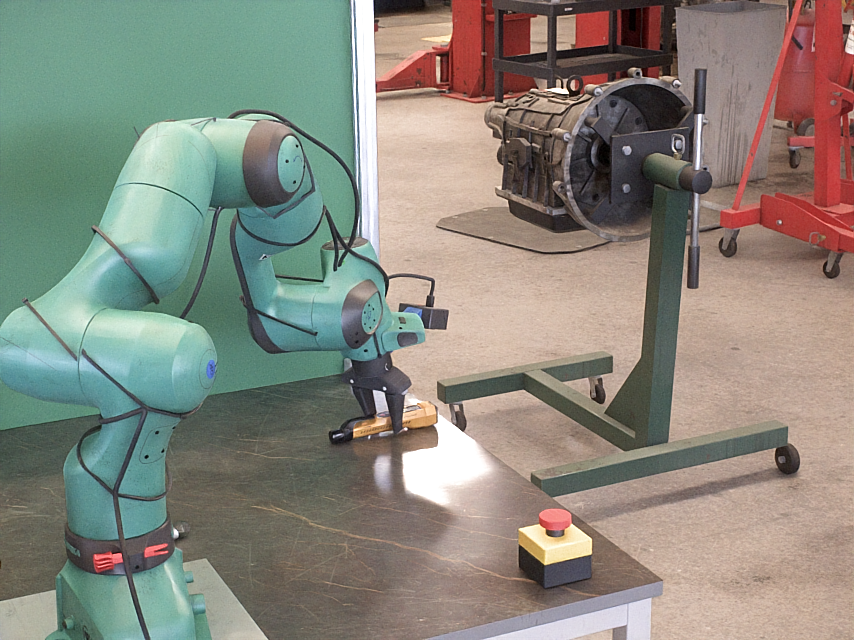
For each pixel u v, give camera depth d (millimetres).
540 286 6360
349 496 2225
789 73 8881
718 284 6350
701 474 4524
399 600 1926
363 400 2433
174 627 1725
